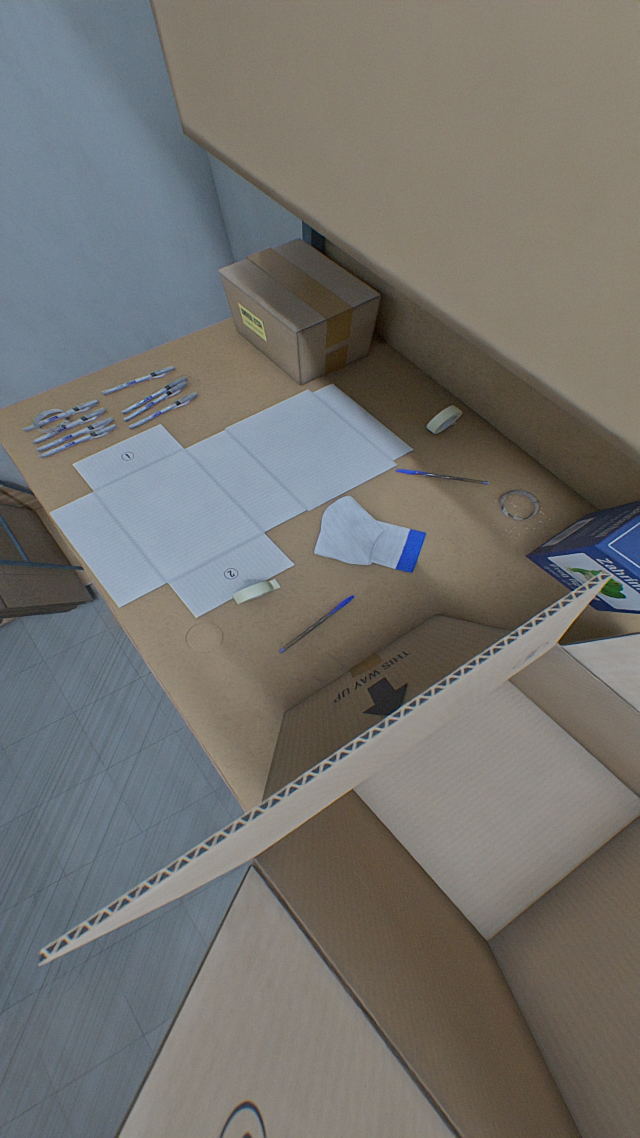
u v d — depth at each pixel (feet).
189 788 3.652
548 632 0.474
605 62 0.315
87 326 2.711
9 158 1.749
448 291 0.586
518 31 0.342
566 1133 0.671
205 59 0.656
